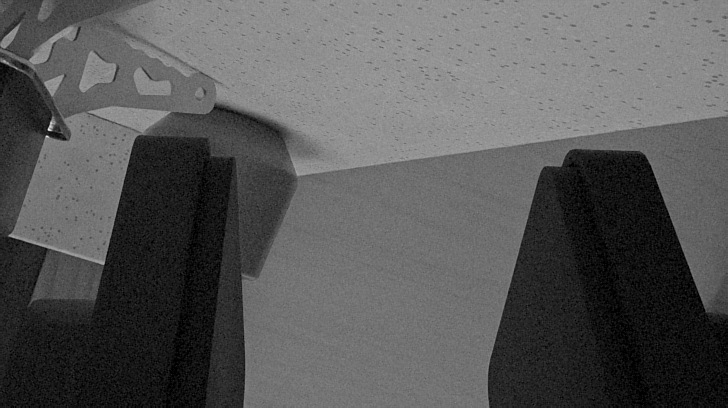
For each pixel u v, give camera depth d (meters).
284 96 0.319
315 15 0.233
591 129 0.259
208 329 0.055
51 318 0.063
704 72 0.199
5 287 0.453
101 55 0.288
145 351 0.052
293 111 0.337
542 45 0.210
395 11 0.215
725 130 0.704
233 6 0.244
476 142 0.307
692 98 0.216
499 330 0.084
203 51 0.293
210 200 0.063
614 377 0.054
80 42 0.282
